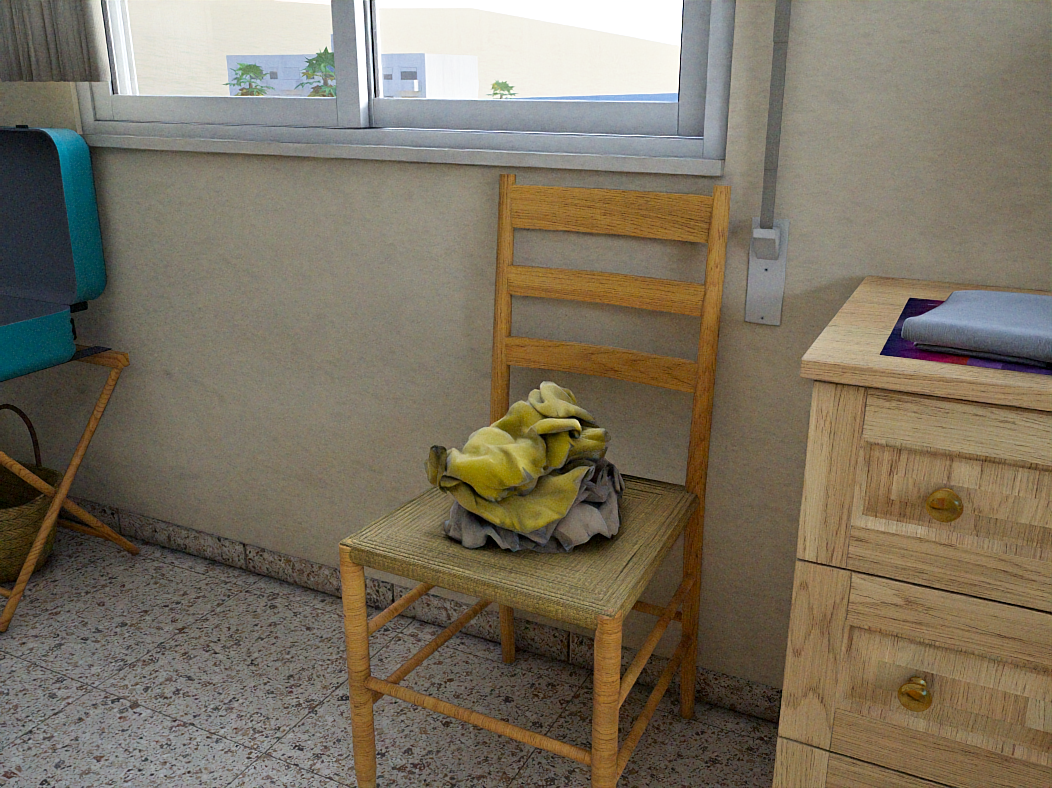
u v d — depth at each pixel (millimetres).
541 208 1521
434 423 1794
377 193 1701
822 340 1022
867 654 1037
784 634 1593
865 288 1275
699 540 1516
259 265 1874
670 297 1450
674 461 1591
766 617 1599
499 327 1585
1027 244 1264
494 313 1589
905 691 992
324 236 1782
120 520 2298
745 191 1409
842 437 975
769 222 1377
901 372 918
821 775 1102
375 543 1319
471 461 1292
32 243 2112
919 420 936
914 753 1041
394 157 1638
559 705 1692
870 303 1190
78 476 2332
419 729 1629
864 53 1285
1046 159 1226
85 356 2027
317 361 1879
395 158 1638
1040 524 914
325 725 1638
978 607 963
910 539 974
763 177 1363
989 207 1271
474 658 1828
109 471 2272
